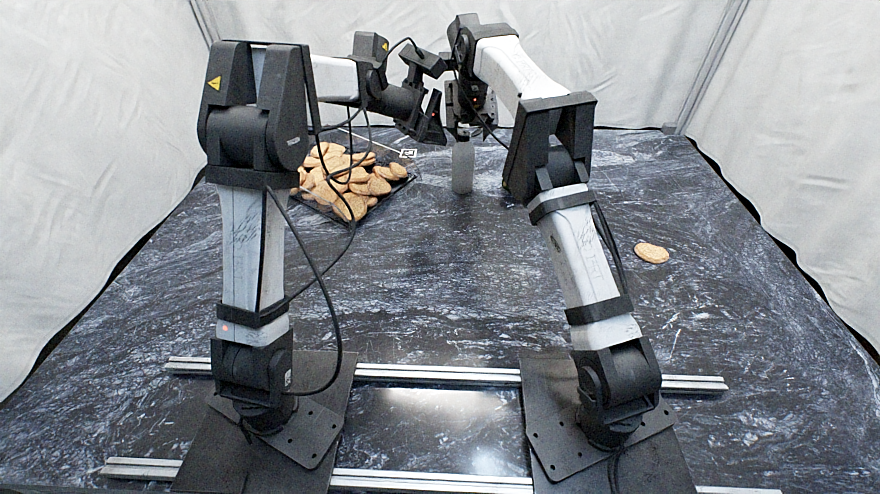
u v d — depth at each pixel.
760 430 0.527
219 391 0.461
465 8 0.953
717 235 0.809
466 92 0.687
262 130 0.371
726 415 0.542
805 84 0.746
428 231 0.831
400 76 1.082
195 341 0.641
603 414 0.427
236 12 0.986
